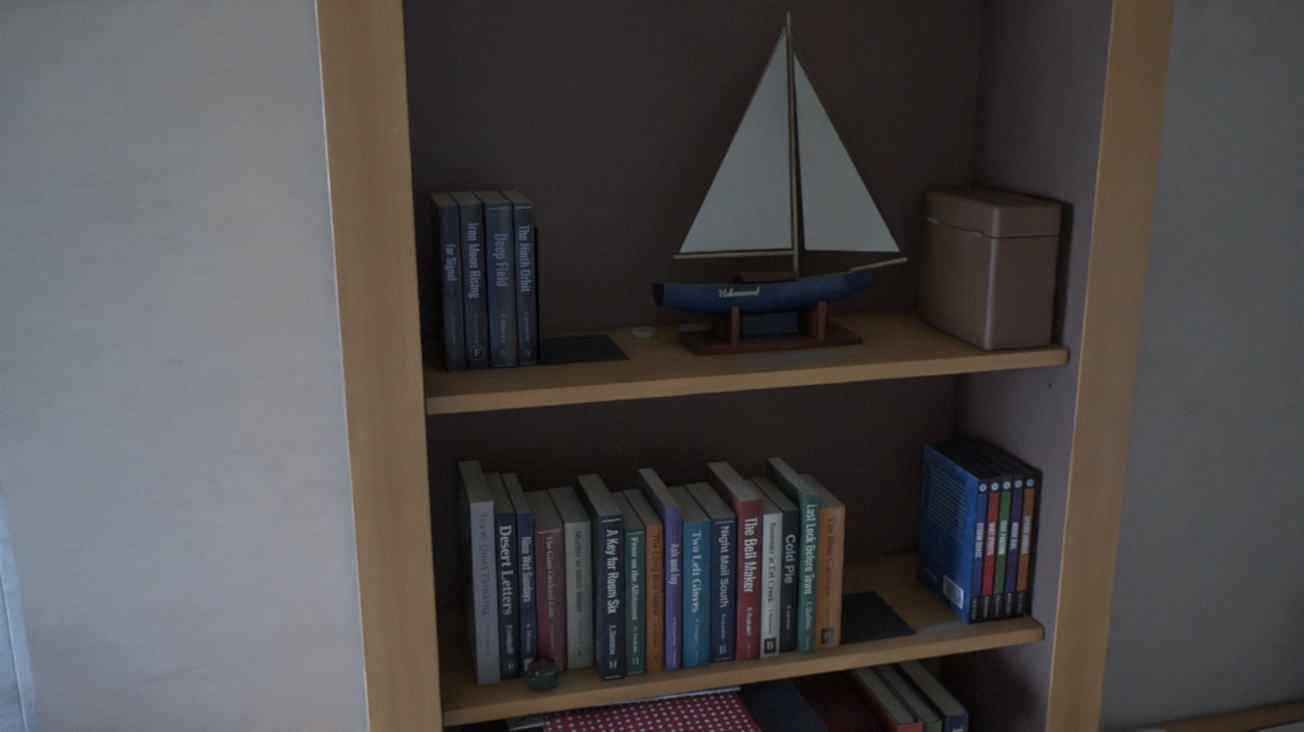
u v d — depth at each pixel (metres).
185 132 1.315
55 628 1.413
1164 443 1.769
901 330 1.451
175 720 1.480
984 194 1.408
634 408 1.505
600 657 1.329
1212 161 1.668
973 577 1.440
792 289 1.363
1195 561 1.840
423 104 1.346
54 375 1.342
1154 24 1.262
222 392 1.395
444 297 1.249
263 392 1.407
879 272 1.546
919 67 1.490
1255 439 1.811
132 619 1.434
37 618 1.405
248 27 1.305
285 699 1.510
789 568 1.364
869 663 1.396
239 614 1.467
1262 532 1.861
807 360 1.315
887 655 1.400
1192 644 1.881
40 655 1.416
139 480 1.395
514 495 1.338
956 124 1.522
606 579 1.299
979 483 1.409
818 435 1.583
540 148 1.392
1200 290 1.717
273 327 1.392
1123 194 1.304
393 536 1.184
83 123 1.286
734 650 1.380
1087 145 1.304
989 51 1.484
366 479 1.163
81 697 1.442
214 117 1.319
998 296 1.332
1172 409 1.757
